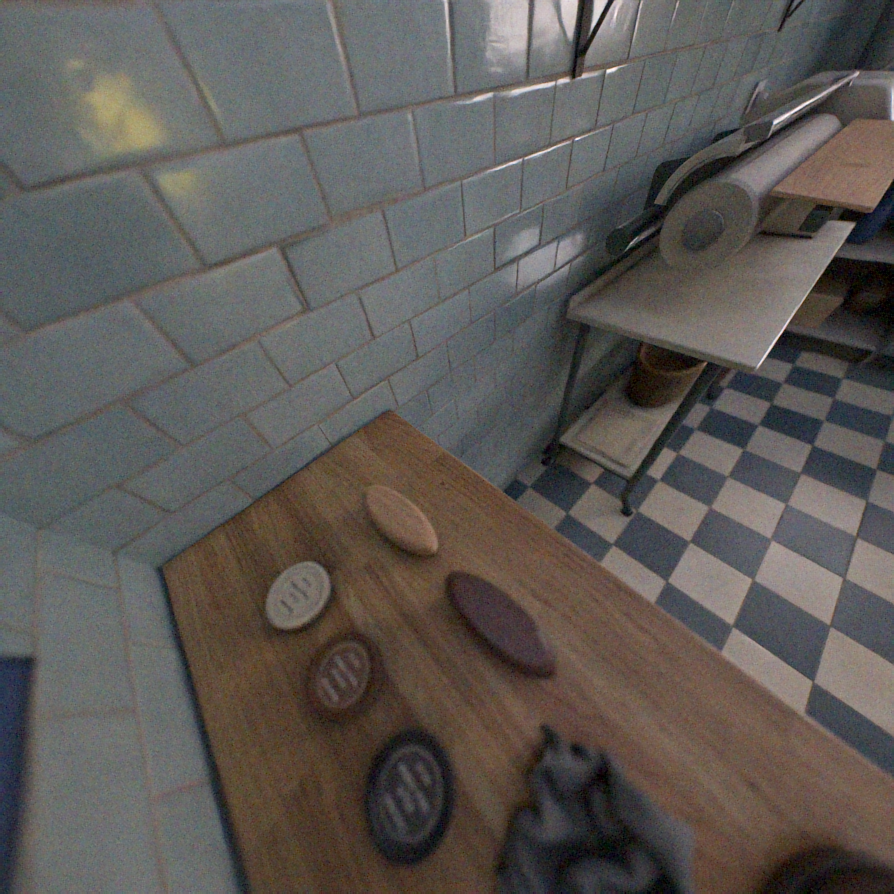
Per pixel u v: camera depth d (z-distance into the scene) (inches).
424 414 26.40
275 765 10.91
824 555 40.80
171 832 8.99
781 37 36.56
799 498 46.03
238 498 18.10
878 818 8.70
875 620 35.91
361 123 12.93
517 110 17.65
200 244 11.45
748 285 31.37
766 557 41.49
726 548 42.80
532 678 11.60
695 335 27.16
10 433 10.64
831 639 35.30
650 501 48.53
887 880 7.33
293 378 16.63
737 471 50.01
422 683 11.90
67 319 10.22
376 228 15.59
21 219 8.67
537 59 16.88
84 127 8.61
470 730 10.88
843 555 40.53
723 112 36.26
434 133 15.18
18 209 8.56
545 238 25.43
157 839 8.66
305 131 11.90
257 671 12.84
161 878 8.14
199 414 14.36
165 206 10.41
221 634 13.94
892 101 28.24
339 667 11.77
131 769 9.26
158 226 10.51
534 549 14.68
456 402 28.87
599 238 31.54
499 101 16.63
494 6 14.11
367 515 16.99
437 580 14.31
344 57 11.59
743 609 38.08
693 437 55.28
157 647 13.13
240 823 10.12
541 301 30.04
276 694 12.25
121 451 13.04
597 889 7.81
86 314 10.45
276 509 18.00
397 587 14.32
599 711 10.80
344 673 11.63
